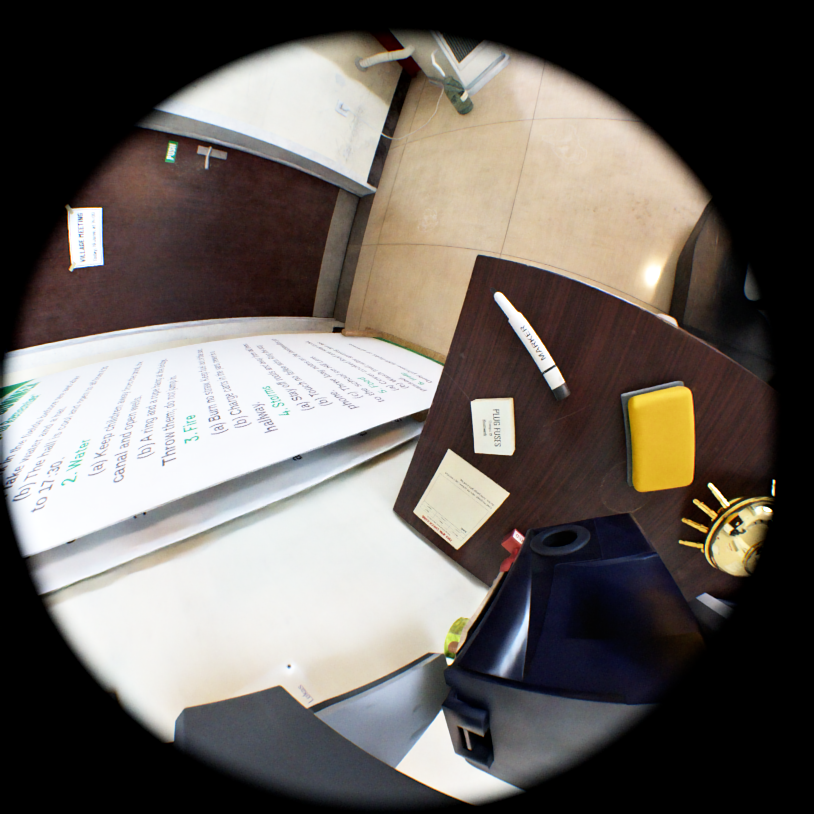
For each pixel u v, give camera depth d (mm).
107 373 336
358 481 472
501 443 222
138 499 159
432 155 702
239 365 543
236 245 813
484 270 200
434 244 914
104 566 113
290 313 1306
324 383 549
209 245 710
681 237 231
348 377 619
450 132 581
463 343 243
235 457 274
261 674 133
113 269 412
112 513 128
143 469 193
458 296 928
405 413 512
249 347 696
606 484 160
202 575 206
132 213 347
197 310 853
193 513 243
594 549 55
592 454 169
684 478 86
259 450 301
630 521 57
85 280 329
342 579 281
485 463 259
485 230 730
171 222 503
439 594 285
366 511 408
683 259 232
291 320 1251
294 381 521
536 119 334
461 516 298
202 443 272
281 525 331
